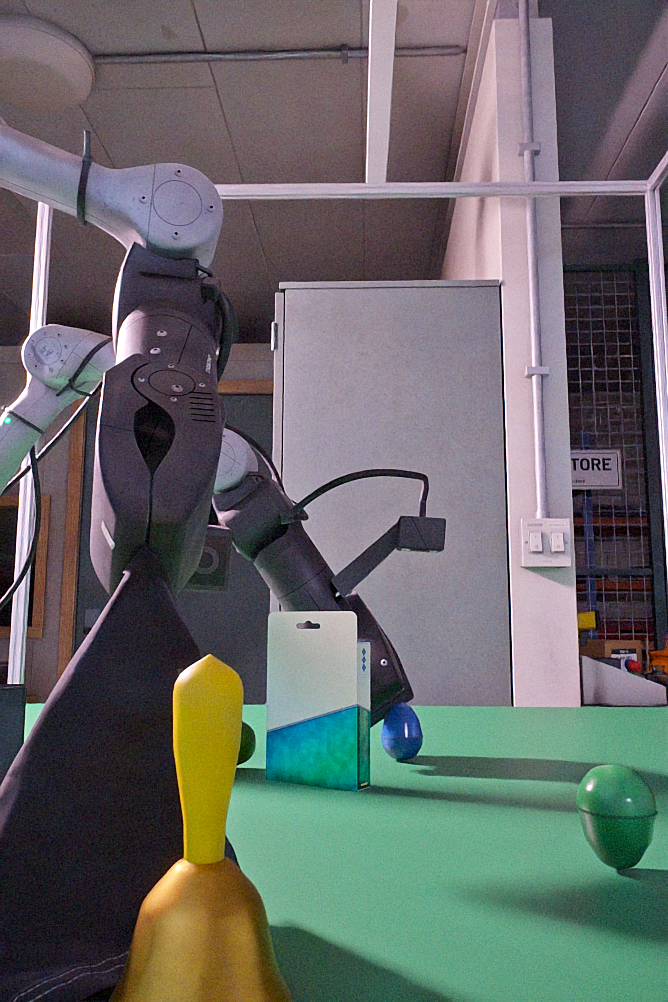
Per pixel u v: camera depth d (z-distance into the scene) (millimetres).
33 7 1968
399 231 3085
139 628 367
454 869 449
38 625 3401
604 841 437
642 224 2991
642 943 346
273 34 2055
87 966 298
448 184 1466
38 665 3387
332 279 3517
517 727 1069
